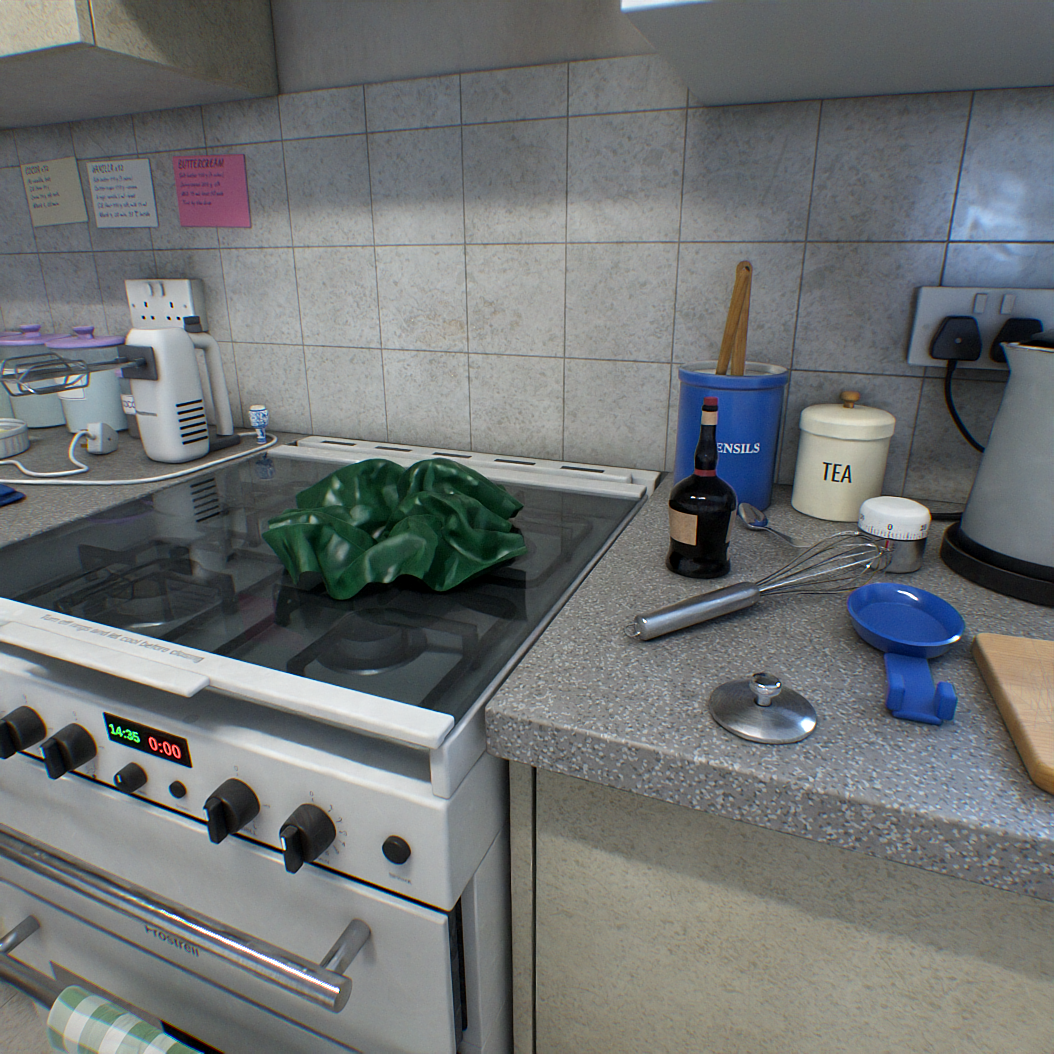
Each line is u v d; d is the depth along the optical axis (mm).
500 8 888
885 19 517
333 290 1104
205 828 576
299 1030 618
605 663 530
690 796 440
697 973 538
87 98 1027
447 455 1044
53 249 1304
